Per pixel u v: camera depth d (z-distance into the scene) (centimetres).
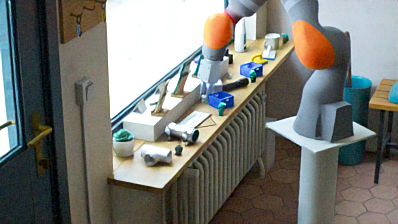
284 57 442.7
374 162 473.1
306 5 344.5
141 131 346.1
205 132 354.3
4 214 254.3
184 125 359.4
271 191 443.1
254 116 426.7
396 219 414.0
